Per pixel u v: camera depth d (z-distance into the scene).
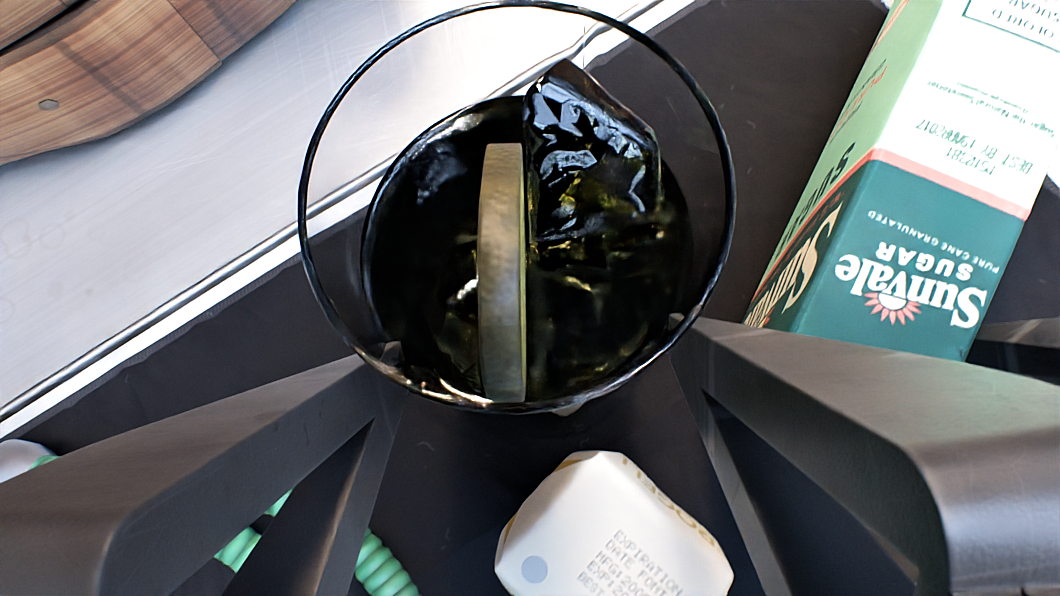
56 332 0.276
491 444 0.253
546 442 0.251
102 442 0.080
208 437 0.079
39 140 0.270
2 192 0.293
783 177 0.266
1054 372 0.157
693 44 0.282
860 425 0.061
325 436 0.098
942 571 0.052
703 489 0.243
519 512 0.158
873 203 0.168
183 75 0.277
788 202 0.264
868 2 0.280
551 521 0.147
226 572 0.250
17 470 0.243
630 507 0.147
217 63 0.284
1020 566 0.051
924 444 0.055
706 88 0.277
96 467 0.072
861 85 0.221
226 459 0.074
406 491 0.252
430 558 0.246
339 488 0.106
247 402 0.094
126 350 0.274
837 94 0.272
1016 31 0.174
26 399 0.272
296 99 0.291
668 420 0.249
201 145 0.290
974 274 0.162
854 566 0.086
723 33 0.282
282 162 0.285
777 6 0.283
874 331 0.161
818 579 0.086
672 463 0.246
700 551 0.144
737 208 0.265
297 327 0.269
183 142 0.291
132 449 0.077
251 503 0.078
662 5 0.288
